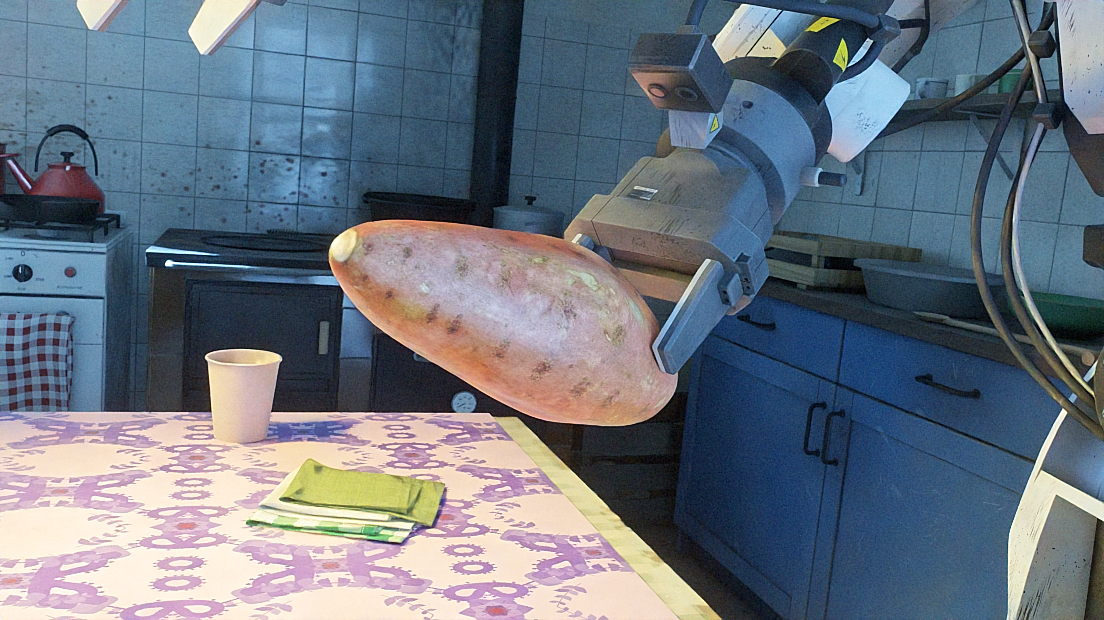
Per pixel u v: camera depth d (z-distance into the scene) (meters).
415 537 0.782
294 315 2.284
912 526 1.786
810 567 2.081
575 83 3.126
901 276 1.930
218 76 2.779
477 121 2.915
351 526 0.771
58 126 2.490
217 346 2.239
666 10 3.186
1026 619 0.669
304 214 2.919
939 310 1.906
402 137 2.976
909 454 1.802
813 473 2.085
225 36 0.569
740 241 0.482
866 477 1.921
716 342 2.532
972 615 1.633
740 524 2.387
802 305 2.118
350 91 2.904
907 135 2.428
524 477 0.962
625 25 3.148
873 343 1.906
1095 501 0.620
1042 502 0.667
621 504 2.889
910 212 2.405
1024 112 1.954
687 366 3.430
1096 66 0.591
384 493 0.843
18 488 0.812
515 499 0.895
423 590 0.686
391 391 2.386
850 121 0.586
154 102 2.737
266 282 2.274
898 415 1.827
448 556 0.750
